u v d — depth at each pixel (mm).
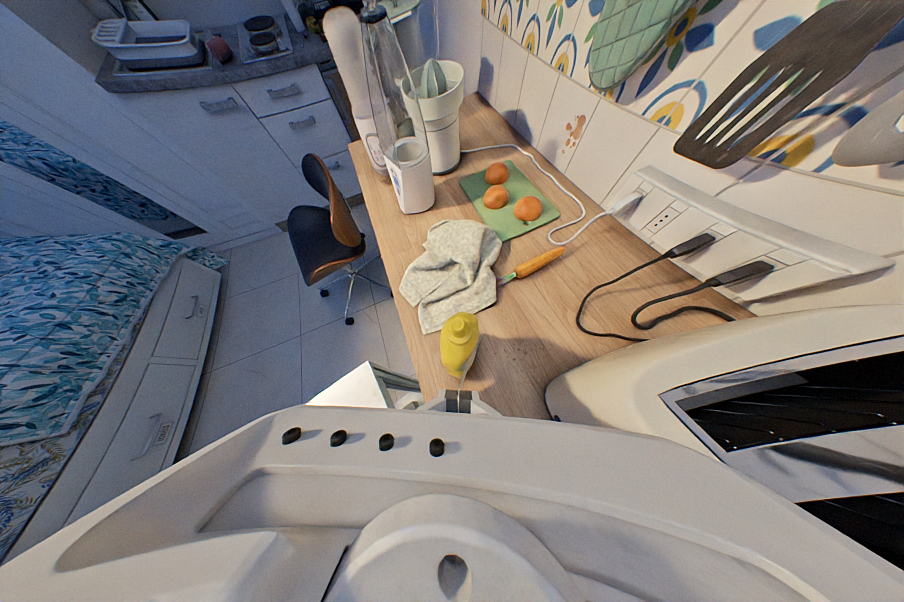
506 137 719
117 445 1102
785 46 272
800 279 329
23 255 1288
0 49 1185
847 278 328
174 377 1305
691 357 209
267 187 1655
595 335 399
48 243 1328
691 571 54
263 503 64
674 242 408
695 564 55
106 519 58
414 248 567
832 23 256
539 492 63
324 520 57
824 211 321
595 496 62
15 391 988
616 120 455
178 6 1431
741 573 56
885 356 224
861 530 196
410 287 502
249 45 1320
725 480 75
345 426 90
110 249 1337
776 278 341
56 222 1617
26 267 1247
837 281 333
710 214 366
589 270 465
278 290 1689
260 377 1386
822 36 260
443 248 483
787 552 59
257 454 78
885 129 248
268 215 1812
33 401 1003
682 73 372
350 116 1492
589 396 240
